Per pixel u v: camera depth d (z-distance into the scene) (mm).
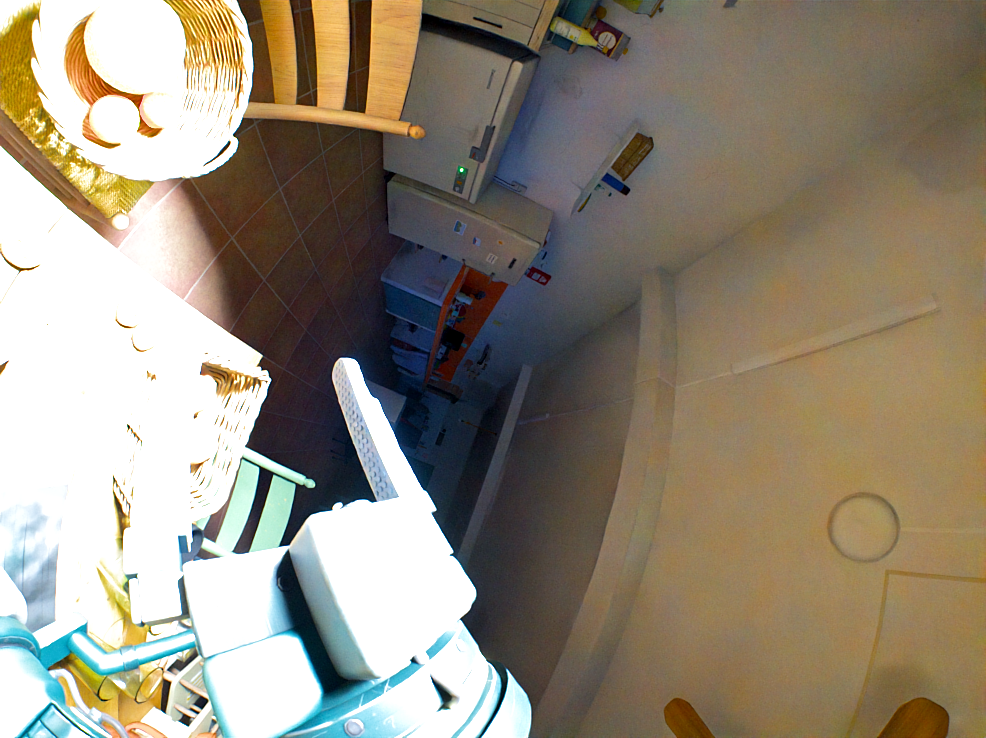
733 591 805
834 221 767
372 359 4145
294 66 260
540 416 4094
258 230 948
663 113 1109
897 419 406
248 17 286
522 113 1465
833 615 356
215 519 1203
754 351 1260
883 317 496
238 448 387
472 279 3592
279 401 1782
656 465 1611
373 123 373
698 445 1462
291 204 1072
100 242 106
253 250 979
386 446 120
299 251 1341
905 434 362
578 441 2926
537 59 979
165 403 51
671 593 1110
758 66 576
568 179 1861
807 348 879
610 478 2164
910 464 316
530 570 2543
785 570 637
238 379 429
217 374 358
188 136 221
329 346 2375
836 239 763
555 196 2059
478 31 976
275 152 785
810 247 937
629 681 938
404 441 6674
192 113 211
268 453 1811
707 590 932
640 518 1469
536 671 1573
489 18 668
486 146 1301
